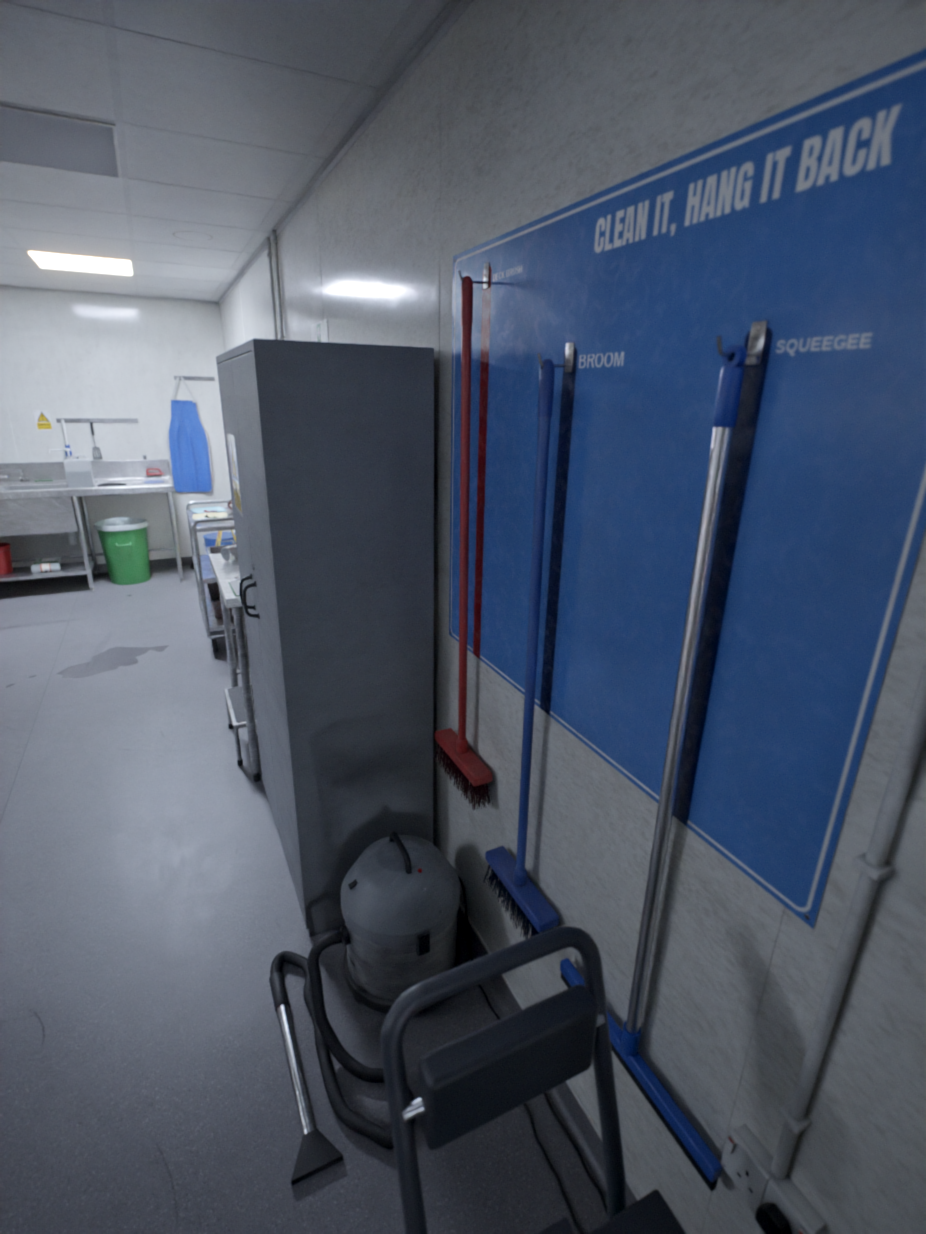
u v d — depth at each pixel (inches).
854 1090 31.67
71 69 63.69
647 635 41.00
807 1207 34.98
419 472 65.88
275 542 61.69
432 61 57.09
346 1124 58.77
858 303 26.25
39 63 62.63
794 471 29.93
